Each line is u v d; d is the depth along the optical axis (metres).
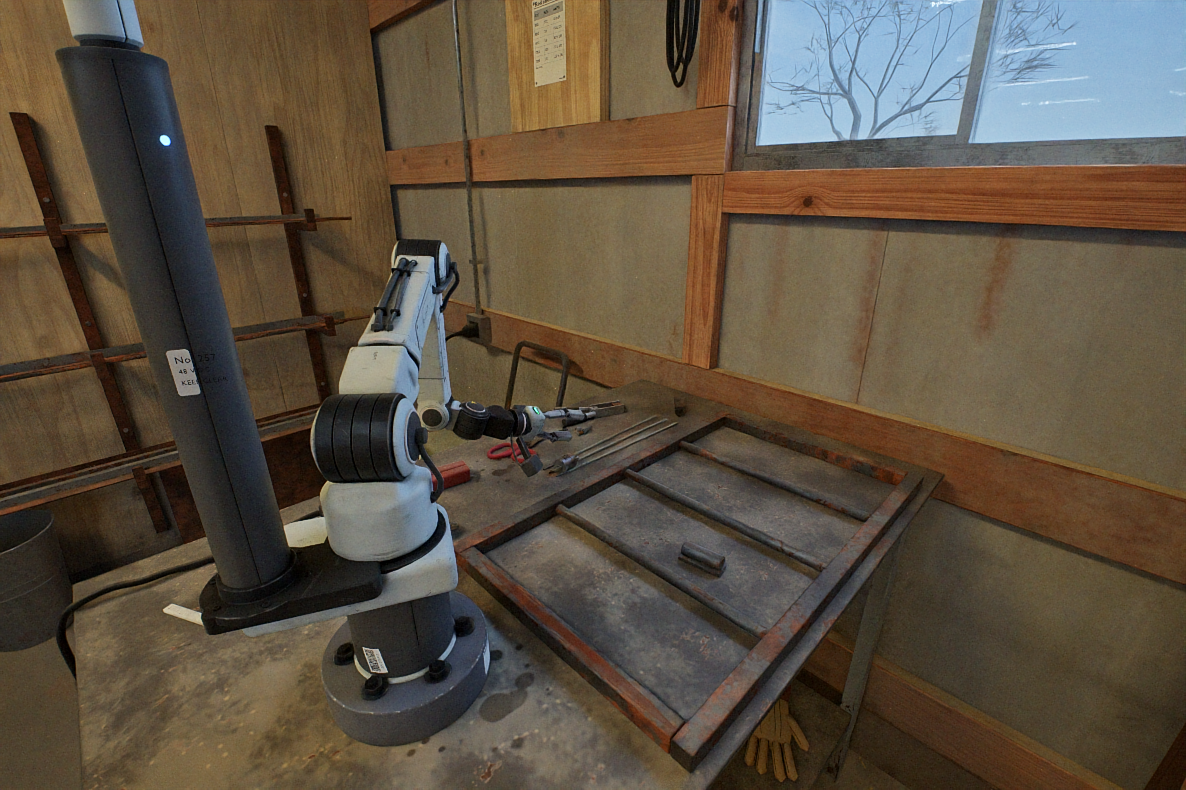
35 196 1.578
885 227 1.000
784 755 1.098
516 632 0.625
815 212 1.049
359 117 2.176
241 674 0.566
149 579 0.688
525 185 1.729
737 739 0.499
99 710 0.521
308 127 2.055
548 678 0.565
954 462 0.983
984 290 0.912
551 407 1.947
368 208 2.298
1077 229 0.804
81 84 0.278
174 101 0.313
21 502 1.592
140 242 0.310
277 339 2.176
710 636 0.618
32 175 1.543
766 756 1.093
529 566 0.736
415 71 2.026
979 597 1.046
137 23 0.295
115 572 0.718
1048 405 0.888
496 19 1.624
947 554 1.071
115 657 0.584
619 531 0.812
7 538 1.683
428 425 0.754
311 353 2.260
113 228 0.308
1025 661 1.013
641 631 0.626
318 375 2.303
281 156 1.992
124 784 0.454
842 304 1.097
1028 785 1.027
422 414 0.747
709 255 1.252
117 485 1.913
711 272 1.260
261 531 0.401
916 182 0.911
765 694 0.545
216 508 0.379
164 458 1.838
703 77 1.145
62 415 1.755
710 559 0.716
